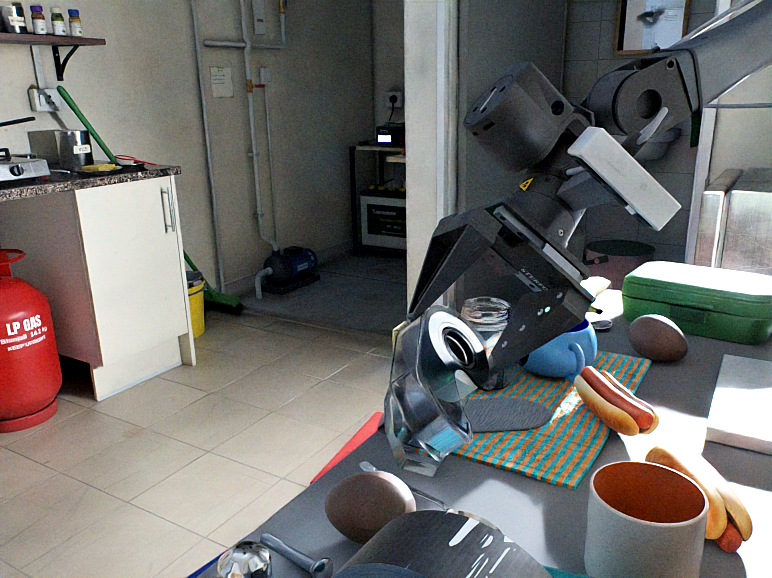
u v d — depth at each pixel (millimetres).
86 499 1882
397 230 4239
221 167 3417
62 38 2414
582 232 3952
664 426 733
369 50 4393
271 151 3694
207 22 3216
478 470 656
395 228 4243
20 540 1721
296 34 3765
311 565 512
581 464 655
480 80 2631
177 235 2586
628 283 1027
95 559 1644
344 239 4447
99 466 2042
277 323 3223
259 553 420
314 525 580
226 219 3497
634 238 3852
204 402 2435
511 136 548
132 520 1785
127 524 1770
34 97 2527
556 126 557
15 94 2499
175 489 1916
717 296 951
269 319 3280
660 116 486
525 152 554
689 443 699
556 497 612
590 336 831
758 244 1615
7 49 2455
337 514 538
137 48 2909
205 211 3366
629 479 526
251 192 3629
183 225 3258
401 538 347
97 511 1828
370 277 3955
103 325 2360
